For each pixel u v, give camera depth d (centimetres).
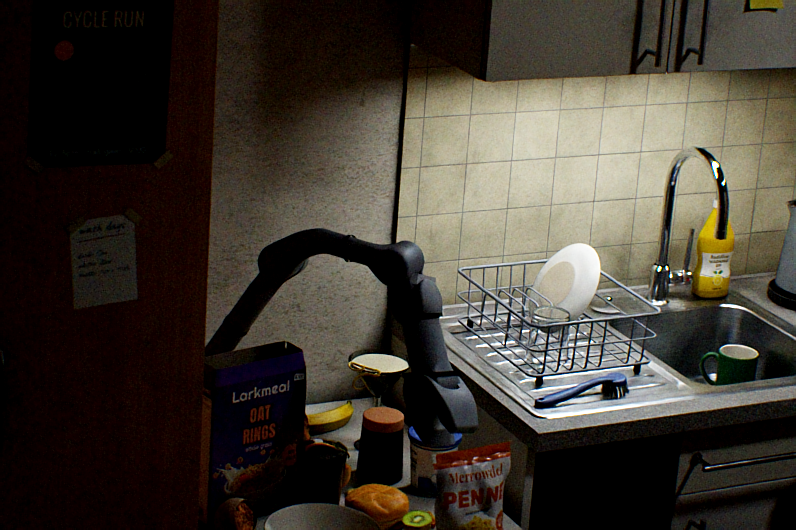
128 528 326.0
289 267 354.5
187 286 316.5
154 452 323.5
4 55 291.7
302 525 341.6
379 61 388.5
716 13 380.1
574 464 410.9
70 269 307.1
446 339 394.7
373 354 386.4
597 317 412.1
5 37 290.9
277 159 385.9
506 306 379.6
